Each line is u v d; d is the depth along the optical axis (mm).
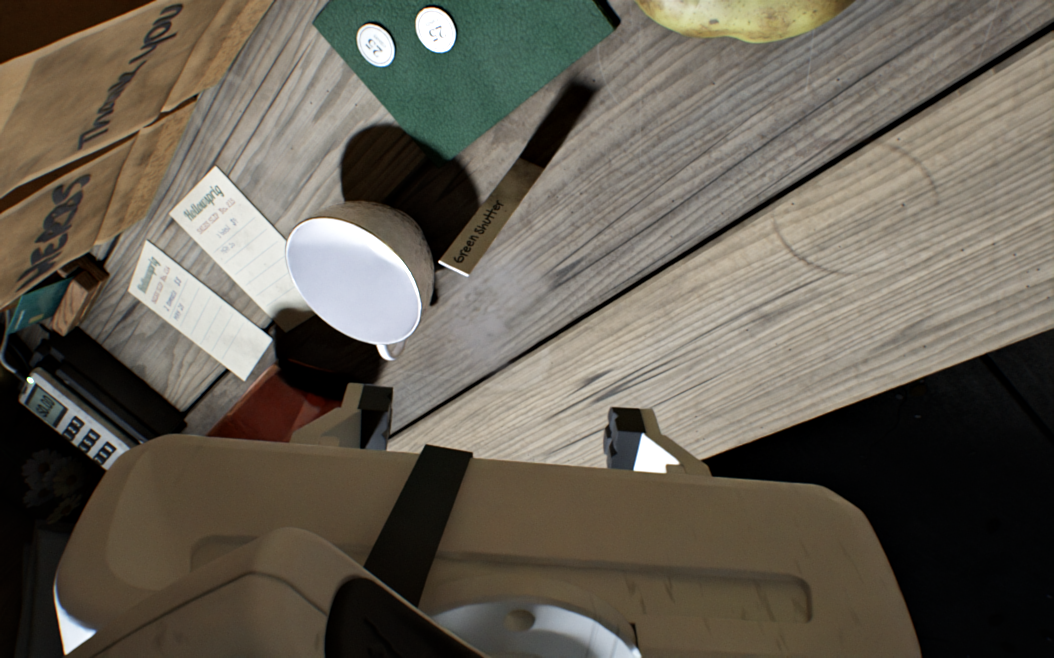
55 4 322
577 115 446
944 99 369
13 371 808
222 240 633
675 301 500
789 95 394
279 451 212
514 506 206
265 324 686
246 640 88
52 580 1130
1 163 373
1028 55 344
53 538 1126
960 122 371
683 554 199
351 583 103
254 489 199
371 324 557
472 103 461
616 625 168
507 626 166
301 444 218
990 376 1433
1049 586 1694
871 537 214
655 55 407
